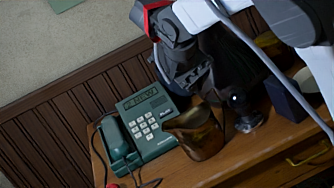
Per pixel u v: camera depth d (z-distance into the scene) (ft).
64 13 3.956
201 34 3.381
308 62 1.902
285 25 1.771
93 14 4.012
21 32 3.943
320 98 3.286
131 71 4.264
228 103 3.244
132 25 4.126
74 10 3.963
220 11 2.049
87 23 4.033
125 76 4.274
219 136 3.233
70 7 3.907
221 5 2.086
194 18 2.282
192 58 2.809
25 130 4.282
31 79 4.130
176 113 3.637
